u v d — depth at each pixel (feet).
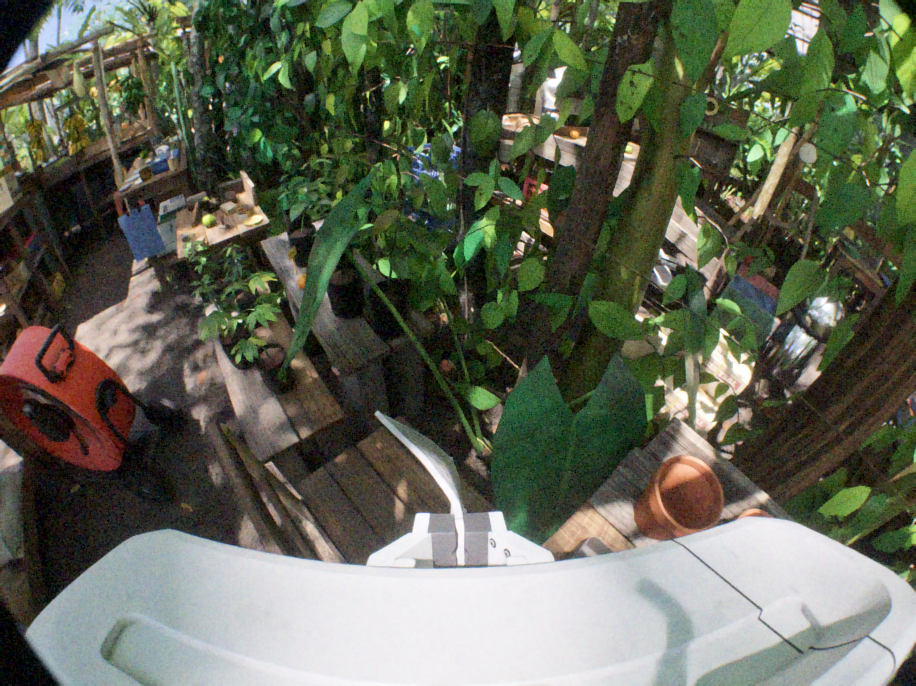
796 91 1.459
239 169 10.314
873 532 3.284
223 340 3.182
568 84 2.500
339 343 3.073
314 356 5.329
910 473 1.185
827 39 0.833
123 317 5.366
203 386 4.621
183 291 6.148
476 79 2.647
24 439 2.141
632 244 2.576
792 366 5.124
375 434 3.019
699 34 0.857
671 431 1.669
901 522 2.538
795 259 10.820
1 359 3.097
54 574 1.753
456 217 3.844
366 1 1.954
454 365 5.039
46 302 4.630
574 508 2.077
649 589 0.197
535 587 0.219
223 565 0.204
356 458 2.827
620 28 1.445
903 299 0.927
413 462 2.874
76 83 3.759
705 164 8.910
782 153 5.018
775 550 0.196
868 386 1.162
